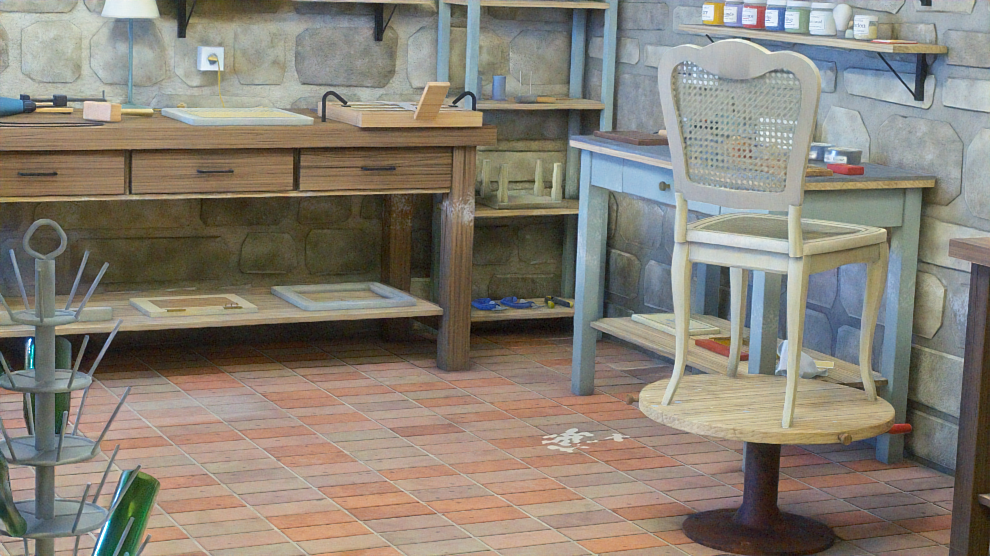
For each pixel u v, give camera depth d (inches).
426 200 301.32
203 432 239.52
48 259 125.72
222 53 281.21
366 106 272.07
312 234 294.24
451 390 266.80
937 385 233.52
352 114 266.17
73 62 274.40
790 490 223.72
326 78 291.13
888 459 236.77
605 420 253.49
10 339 277.33
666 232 288.37
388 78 295.50
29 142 245.92
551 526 206.41
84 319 259.14
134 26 277.36
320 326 297.34
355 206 297.07
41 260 125.25
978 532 192.92
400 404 257.73
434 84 261.46
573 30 306.36
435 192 273.47
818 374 236.65
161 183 255.58
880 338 244.20
